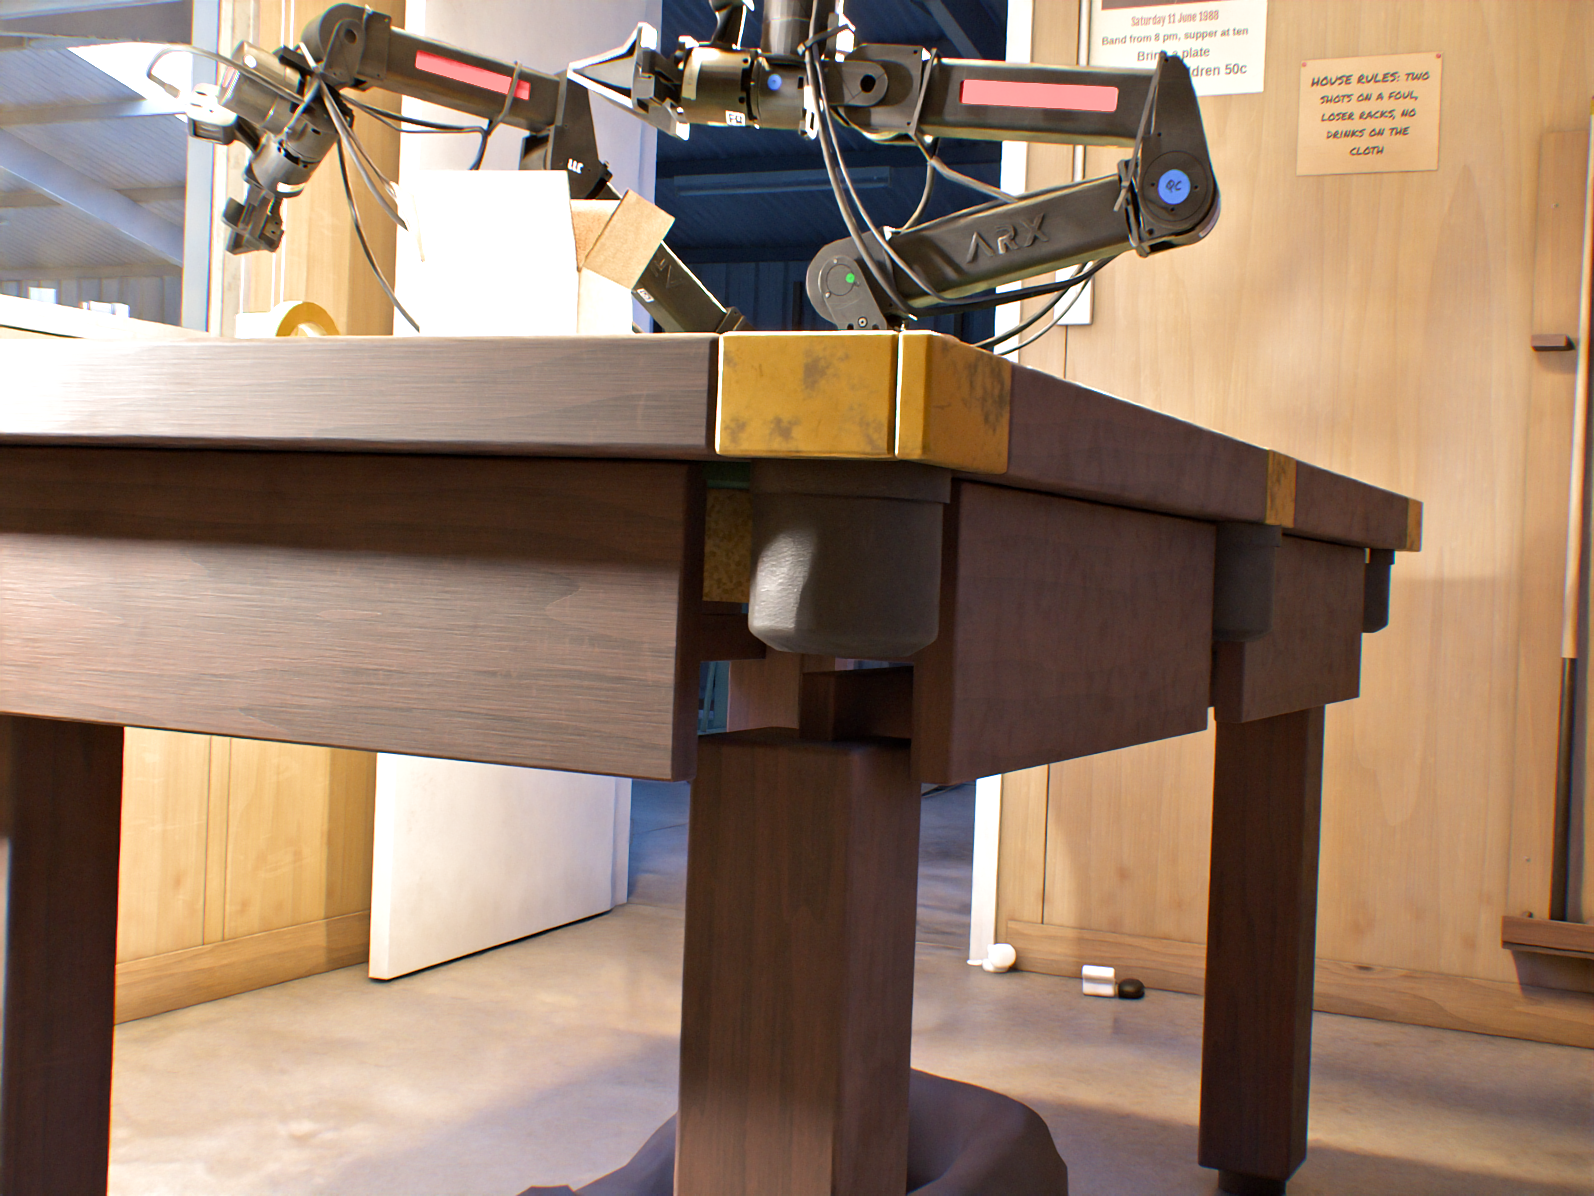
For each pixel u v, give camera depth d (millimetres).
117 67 10350
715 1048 1299
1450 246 3698
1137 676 1652
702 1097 1302
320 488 1329
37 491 1439
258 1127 2702
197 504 1375
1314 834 2629
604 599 1234
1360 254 3768
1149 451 1494
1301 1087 2617
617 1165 2609
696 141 10228
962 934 4413
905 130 1562
